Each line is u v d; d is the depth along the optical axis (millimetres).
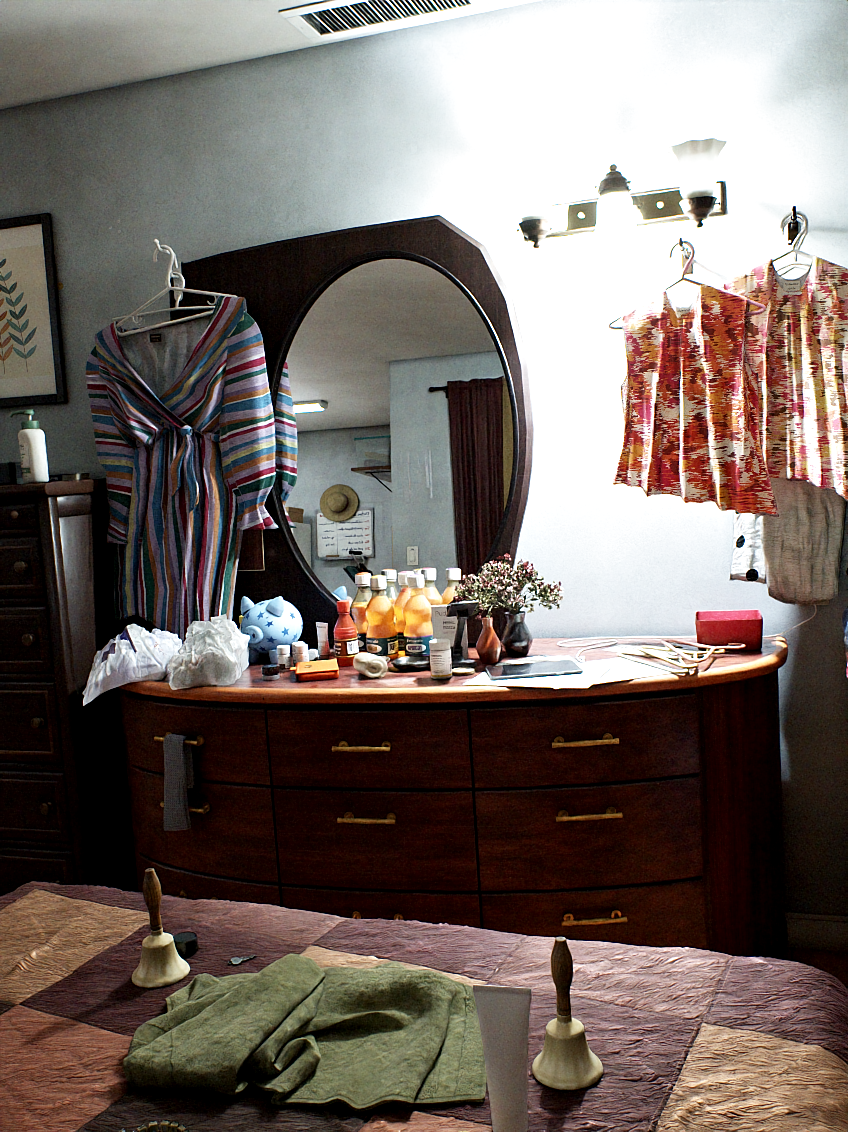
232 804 2476
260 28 2725
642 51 2609
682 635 2750
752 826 2399
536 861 2313
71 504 2885
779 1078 1202
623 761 2287
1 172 3213
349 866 2392
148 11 2583
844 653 2633
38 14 2560
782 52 2513
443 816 2328
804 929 2731
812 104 2506
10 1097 1263
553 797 2295
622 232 2507
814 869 2719
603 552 2788
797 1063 1231
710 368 2467
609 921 2290
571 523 2805
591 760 2285
